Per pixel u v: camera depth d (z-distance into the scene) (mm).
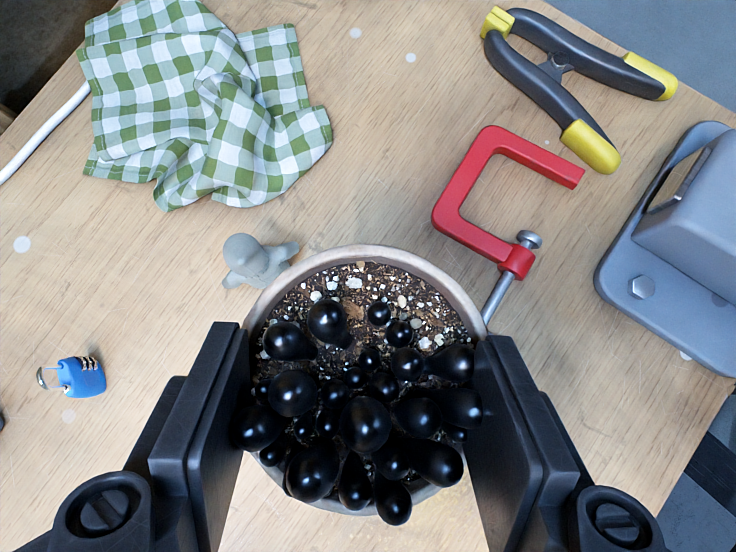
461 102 385
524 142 360
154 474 71
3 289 370
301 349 109
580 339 351
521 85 374
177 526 70
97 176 379
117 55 379
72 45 521
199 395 82
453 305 127
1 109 389
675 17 1354
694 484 918
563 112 361
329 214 372
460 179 359
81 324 363
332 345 123
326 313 106
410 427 102
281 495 339
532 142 378
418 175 376
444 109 384
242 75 373
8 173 380
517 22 374
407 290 127
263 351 120
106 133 376
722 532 902
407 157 378
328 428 104
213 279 366
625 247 348
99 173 380
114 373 357
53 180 383
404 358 105
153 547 65
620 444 339
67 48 518
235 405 97
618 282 344
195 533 80
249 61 391
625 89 376
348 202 374
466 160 361
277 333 104
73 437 350
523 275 342
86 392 328
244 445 90
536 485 77
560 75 364
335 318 107
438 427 102
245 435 90
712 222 290
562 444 79
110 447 348
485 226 367
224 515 92
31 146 382
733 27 1344
